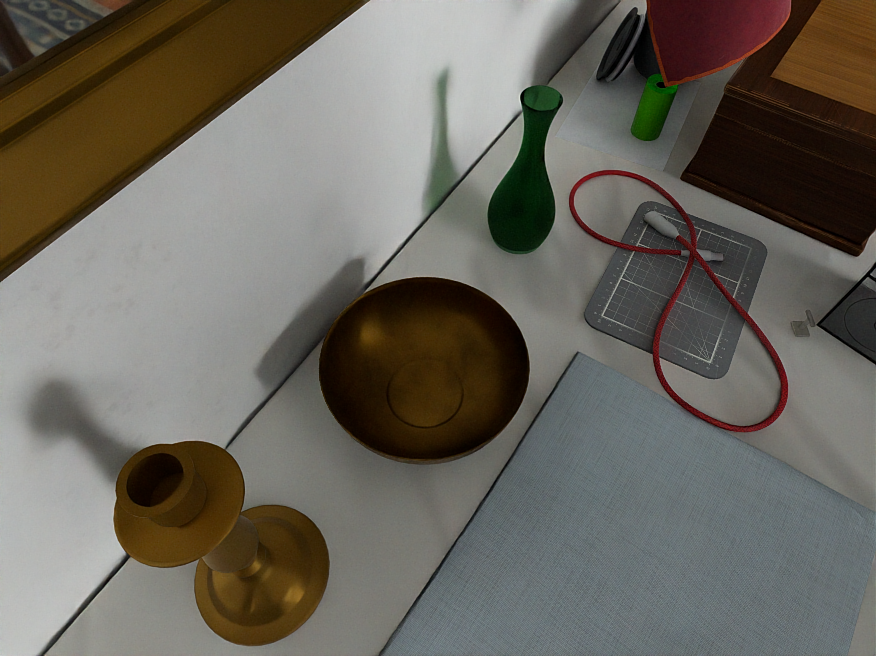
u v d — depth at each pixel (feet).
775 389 1.676
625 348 1.745
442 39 1.582
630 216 2.032
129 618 1.347
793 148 1.827
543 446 1.560
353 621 1.347
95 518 1.267
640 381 1.686
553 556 1.409
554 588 1.371
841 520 1.454
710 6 1.520
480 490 1.513
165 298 1.141
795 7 2.032
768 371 1.707
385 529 1.458
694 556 1.411
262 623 1.308
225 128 1.072
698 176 2.085
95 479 1.209
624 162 2.178
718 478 1.509
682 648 1.306
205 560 1.117
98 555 1.336
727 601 1.359
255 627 1.308
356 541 1.442
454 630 1.322
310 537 1.415
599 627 1.327
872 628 1.348
